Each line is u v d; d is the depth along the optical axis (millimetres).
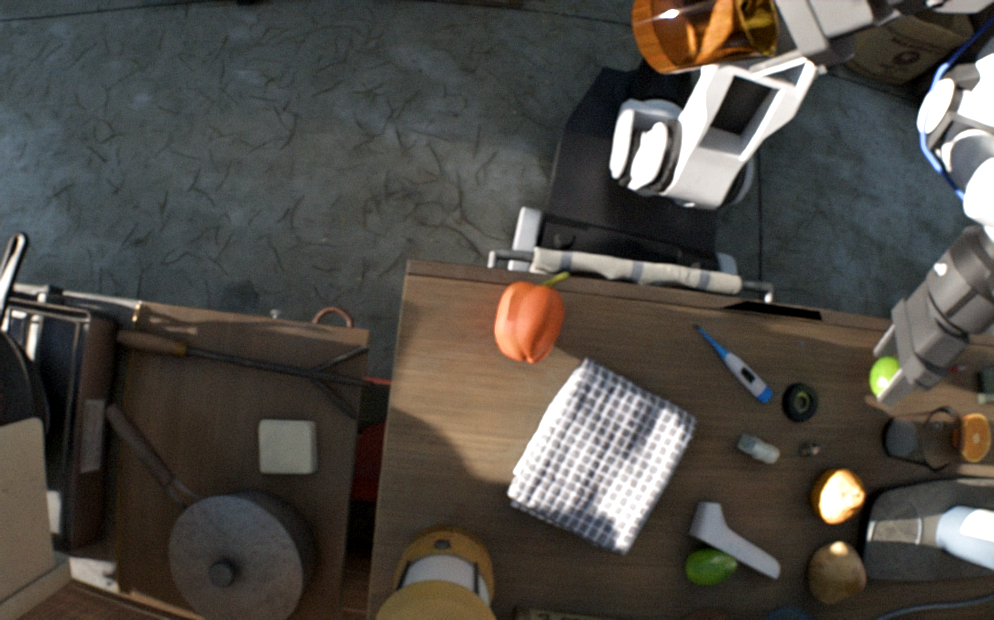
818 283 1569
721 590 602
